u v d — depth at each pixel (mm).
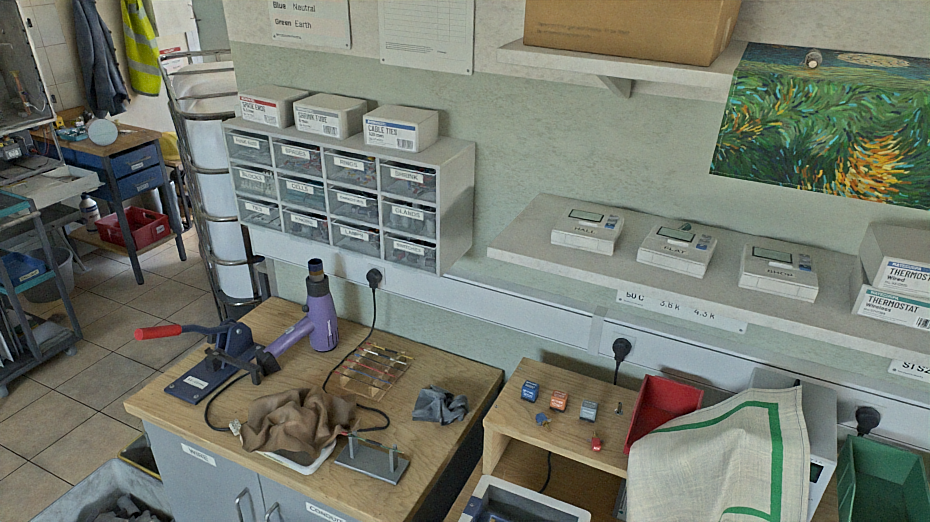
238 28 1380
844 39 895
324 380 1438
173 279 3500
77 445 2416
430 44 1182
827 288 925
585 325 1277
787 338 1137
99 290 3386
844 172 731
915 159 693
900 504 1014
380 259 1283
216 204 2521
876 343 811
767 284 903
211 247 2688
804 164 746
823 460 905
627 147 1109
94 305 3259
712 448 981
